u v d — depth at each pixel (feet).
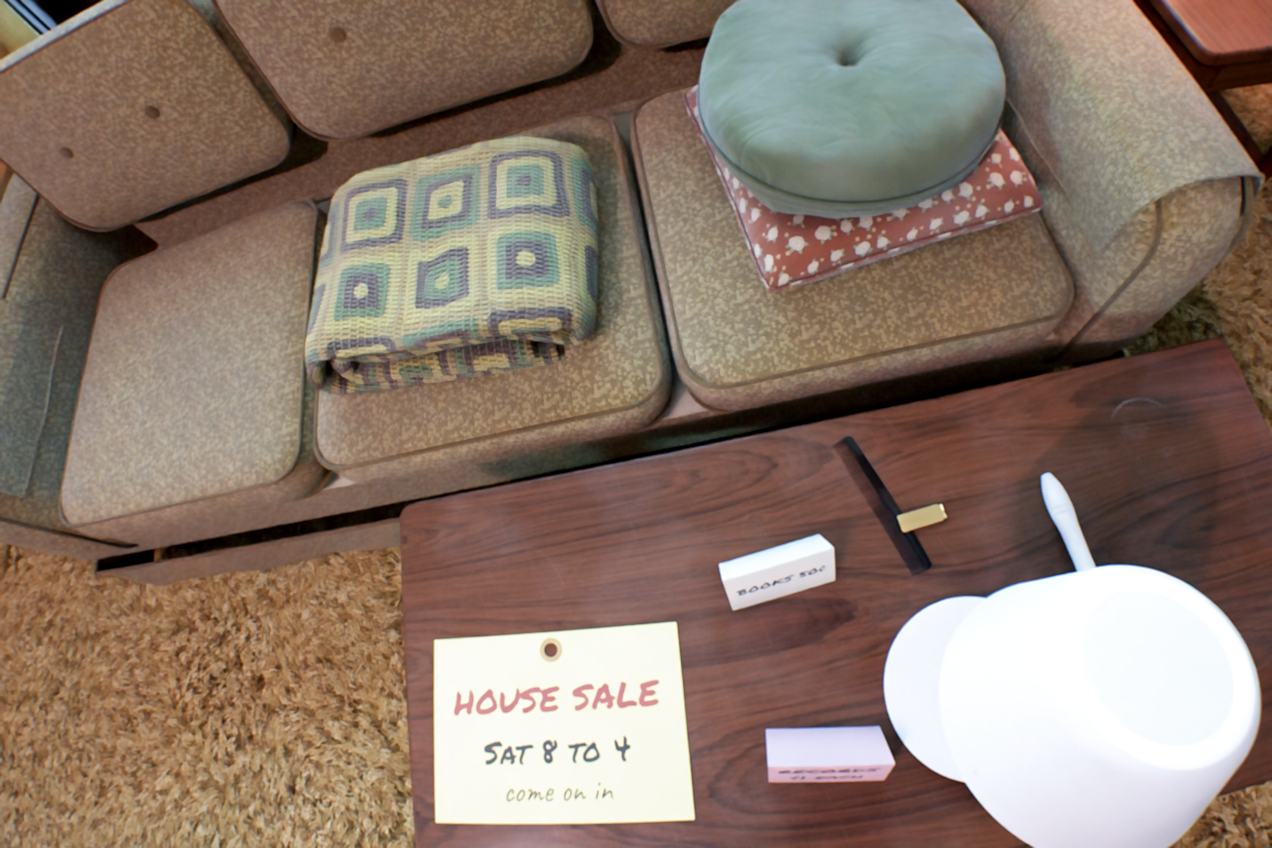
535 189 2.750
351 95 3.163
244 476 2.996
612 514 2.561
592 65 3.617
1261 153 3.260
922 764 2.019
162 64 2.845
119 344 3.496
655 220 3.059
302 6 2.733
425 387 2.915
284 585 4.296
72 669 4.421
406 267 2.737
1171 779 0.925
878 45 2.224
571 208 2.798
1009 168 2.368
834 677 2.181
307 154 3.870
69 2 3.864
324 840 3.593
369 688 3.895
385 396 2.943
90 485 3.172
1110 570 1.169
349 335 2.636
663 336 2.909
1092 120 2.213
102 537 3.301
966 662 1.333
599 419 2.774
